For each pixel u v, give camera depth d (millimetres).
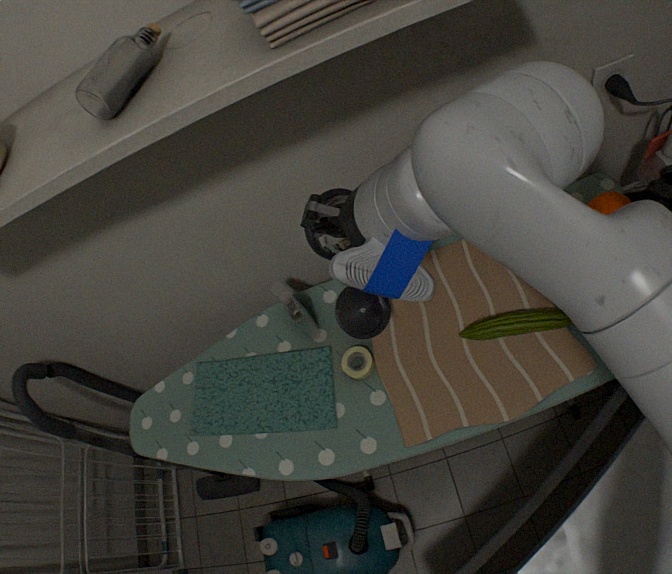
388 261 315
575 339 599
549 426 1215
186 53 348
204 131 559
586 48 561
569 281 161
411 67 542
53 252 682
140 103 327
